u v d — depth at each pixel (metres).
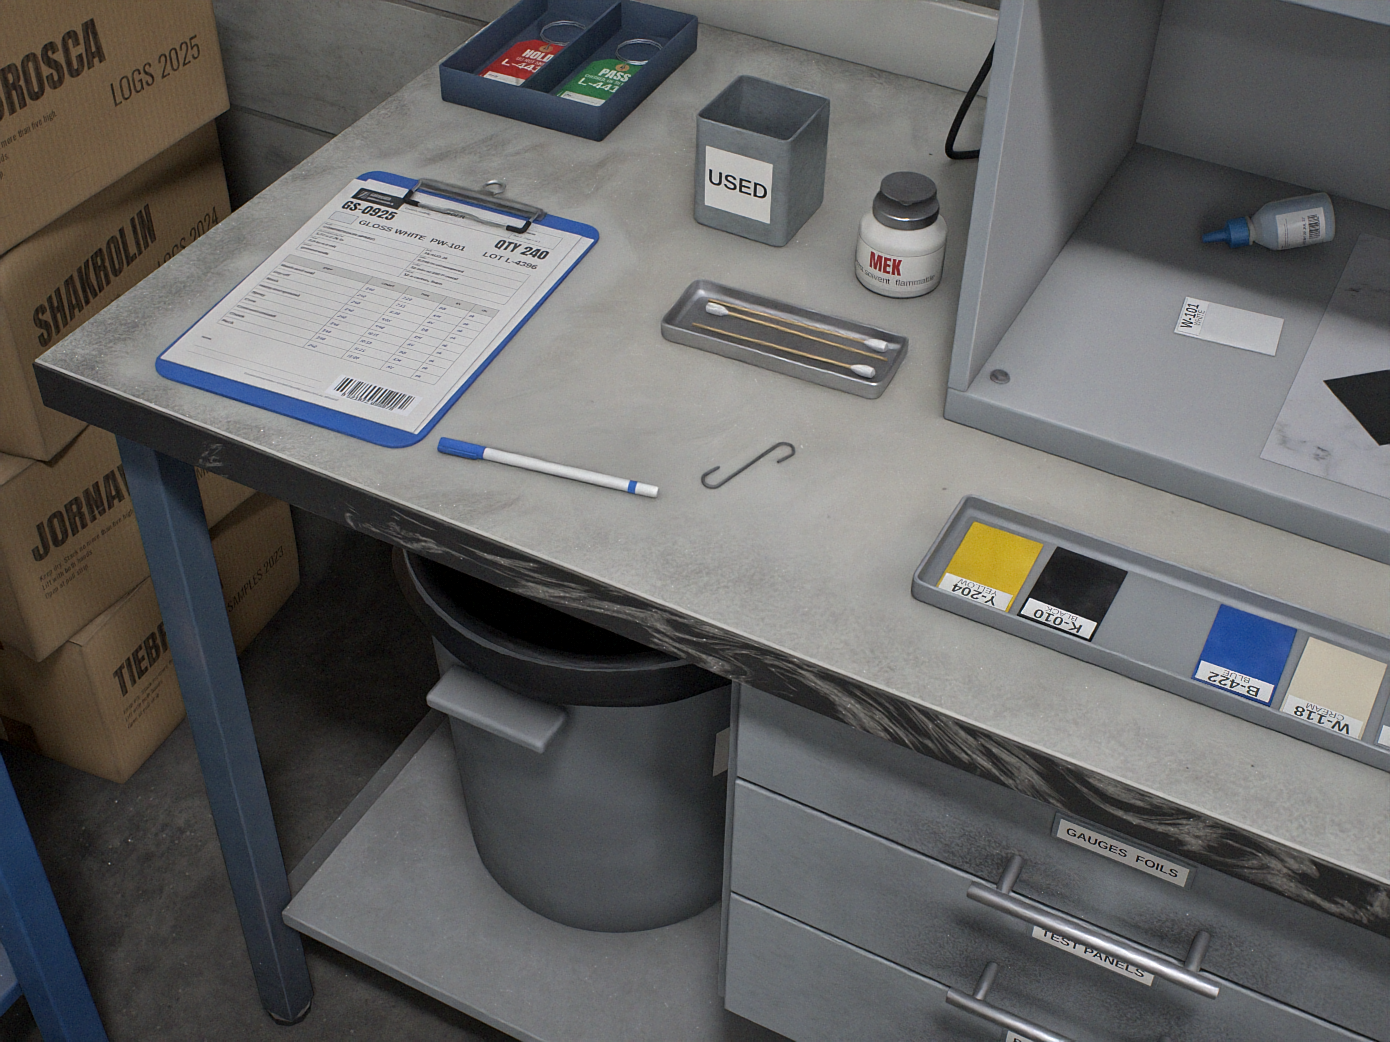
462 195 1.506
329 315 1.376
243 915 1.818
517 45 1.703
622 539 1.200
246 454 1.271
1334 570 1.191
